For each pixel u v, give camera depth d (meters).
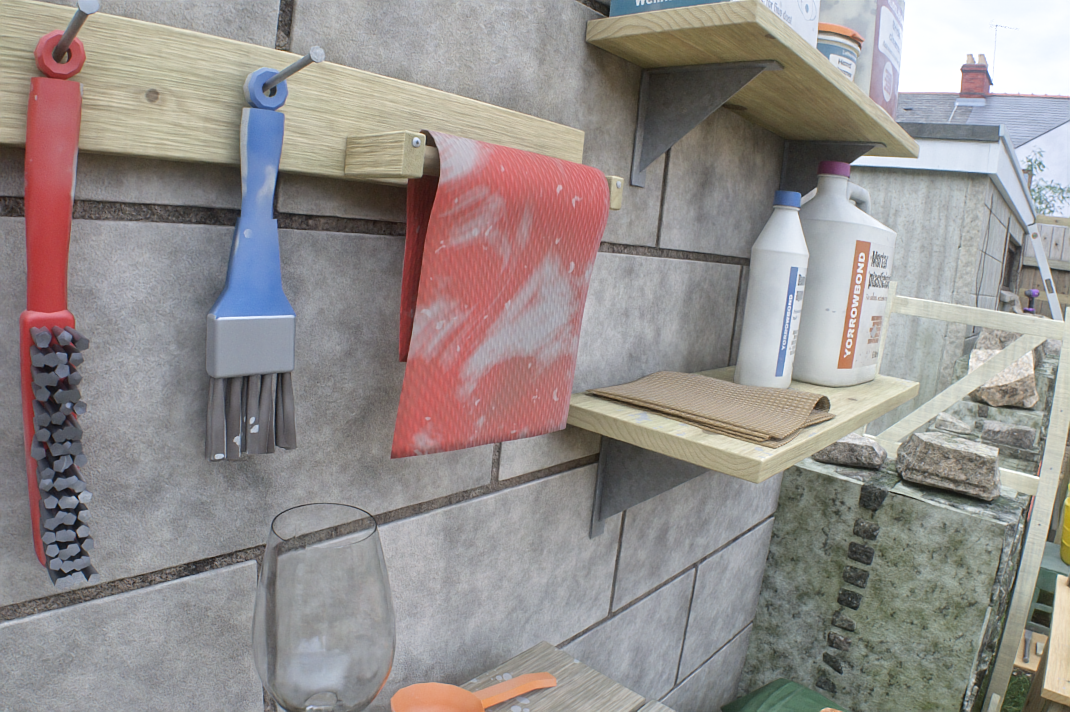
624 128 0.660
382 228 0.476
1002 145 2.983
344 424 0.478
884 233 0.852
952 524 1.010
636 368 0.756
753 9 0.482
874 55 0.810
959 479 1.048
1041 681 1.298
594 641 0.801
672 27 0.529
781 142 0.945
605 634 0.818
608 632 0.823
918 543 1.047
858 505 1.114
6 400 0.308
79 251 0.325
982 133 2.929
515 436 0.487
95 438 0.348
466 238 0.415
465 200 0.405
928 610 1.037
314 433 0.460
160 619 0.392
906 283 3.303
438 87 0.483
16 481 0.317
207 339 0.360
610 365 0.716
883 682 1.088
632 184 0.680
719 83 0.619
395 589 0.541
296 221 0.424
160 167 0.349
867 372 0.895
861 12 0.800
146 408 0.368
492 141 0.504
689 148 0.758
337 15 0.411
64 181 0.284
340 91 0.401
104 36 0.294
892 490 1.084
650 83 0.669
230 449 0.375
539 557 0.683
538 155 0.471
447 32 0.479
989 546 0.972
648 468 0.701
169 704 0.402
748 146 0.868
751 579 1.186
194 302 0.380
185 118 0.334
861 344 0.857
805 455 0.583
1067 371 1.384
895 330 3.356
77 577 0.304
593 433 0.716
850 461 1.189
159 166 0.349
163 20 0.332
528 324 0.476
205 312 0.386
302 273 0.431
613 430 0.595
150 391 0.368
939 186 3.156
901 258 3.312
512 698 0.555
